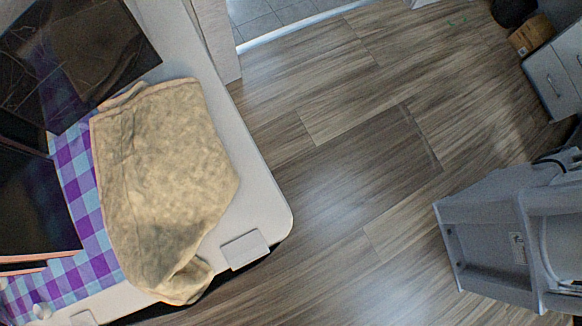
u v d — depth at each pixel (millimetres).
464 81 1238
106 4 216
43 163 284
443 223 1053
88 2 198
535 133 1214
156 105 312
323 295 984
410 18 1300
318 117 1139
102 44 256
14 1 150
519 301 647
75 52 236
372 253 1031
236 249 307
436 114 1182
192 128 311
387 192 1088
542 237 572
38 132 299
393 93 1188
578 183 428
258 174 331
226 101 349
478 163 1145
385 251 1035
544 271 565
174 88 321
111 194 299
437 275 1022
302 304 972
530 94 1271
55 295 269
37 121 265
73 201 303
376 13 1288
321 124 1133
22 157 241
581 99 936
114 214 291
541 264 569
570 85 978
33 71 207
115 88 333
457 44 1290
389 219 1065
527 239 589
